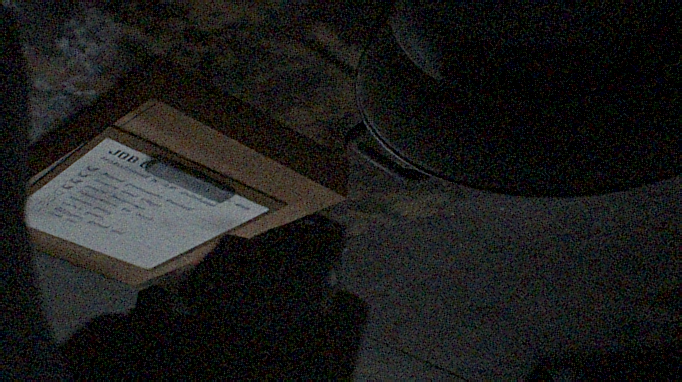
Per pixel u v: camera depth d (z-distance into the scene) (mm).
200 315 84
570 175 850
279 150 943
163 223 1090
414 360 2451
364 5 774
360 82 722
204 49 854
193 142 914
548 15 756
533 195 855
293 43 832
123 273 1265
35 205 1079
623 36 771
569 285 1886
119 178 994
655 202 1530
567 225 1639
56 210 1086
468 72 839
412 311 2113
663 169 802
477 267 1847
